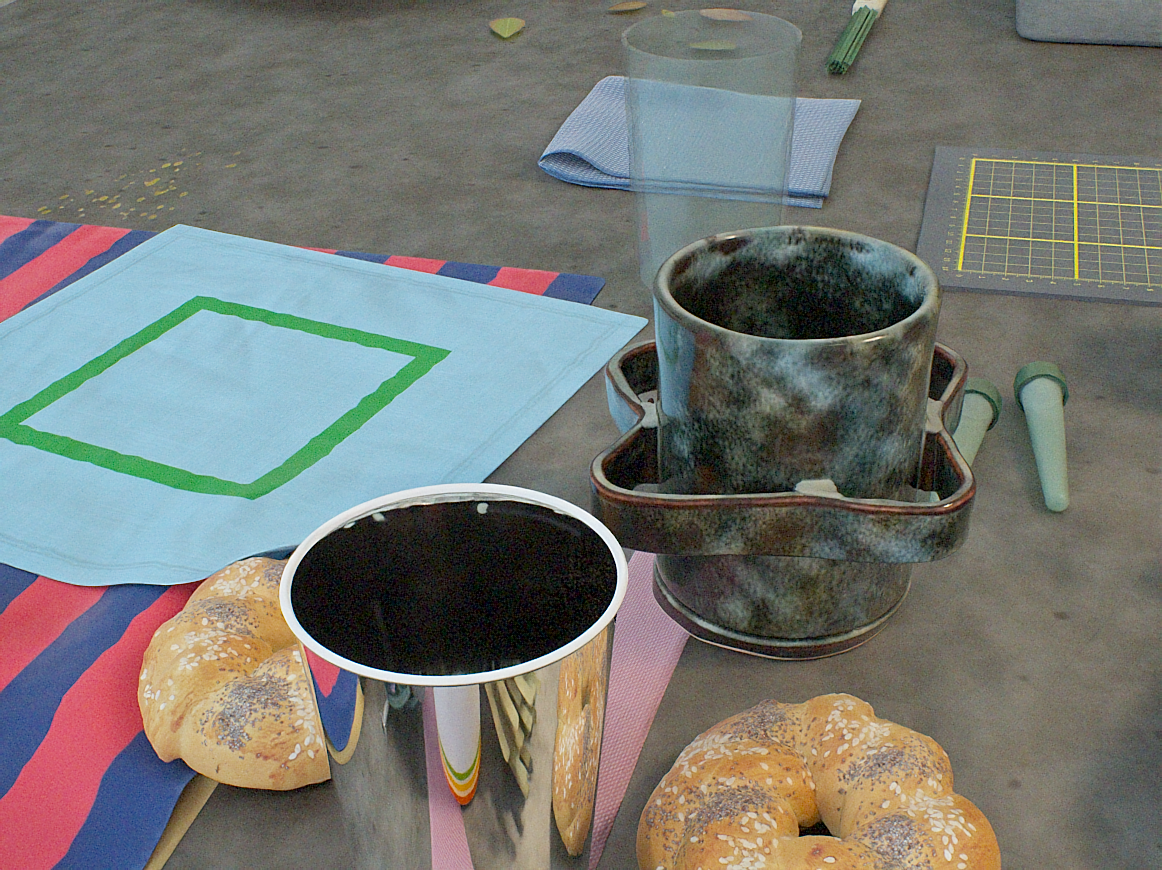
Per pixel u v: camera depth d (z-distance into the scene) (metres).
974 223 0.760
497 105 0.942
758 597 0.475
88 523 0.561
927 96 0.929
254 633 0.466
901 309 0.483
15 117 0.951
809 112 0.896
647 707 0.468
